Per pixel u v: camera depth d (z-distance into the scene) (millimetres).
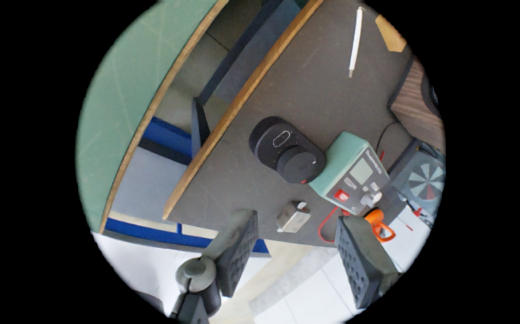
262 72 181
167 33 94
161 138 705
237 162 222
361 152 227
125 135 113
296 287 2371
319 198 342
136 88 102
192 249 290
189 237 310
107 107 100
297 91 203
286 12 650
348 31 186
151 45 94
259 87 184
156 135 691
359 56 210
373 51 214
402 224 1772
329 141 268
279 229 315
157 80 105
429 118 205
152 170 658
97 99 94
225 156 211
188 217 238
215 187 229
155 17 86
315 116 233
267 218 309
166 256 263
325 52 190
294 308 2220
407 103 238
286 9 644
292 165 191
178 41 99
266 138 184
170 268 283
